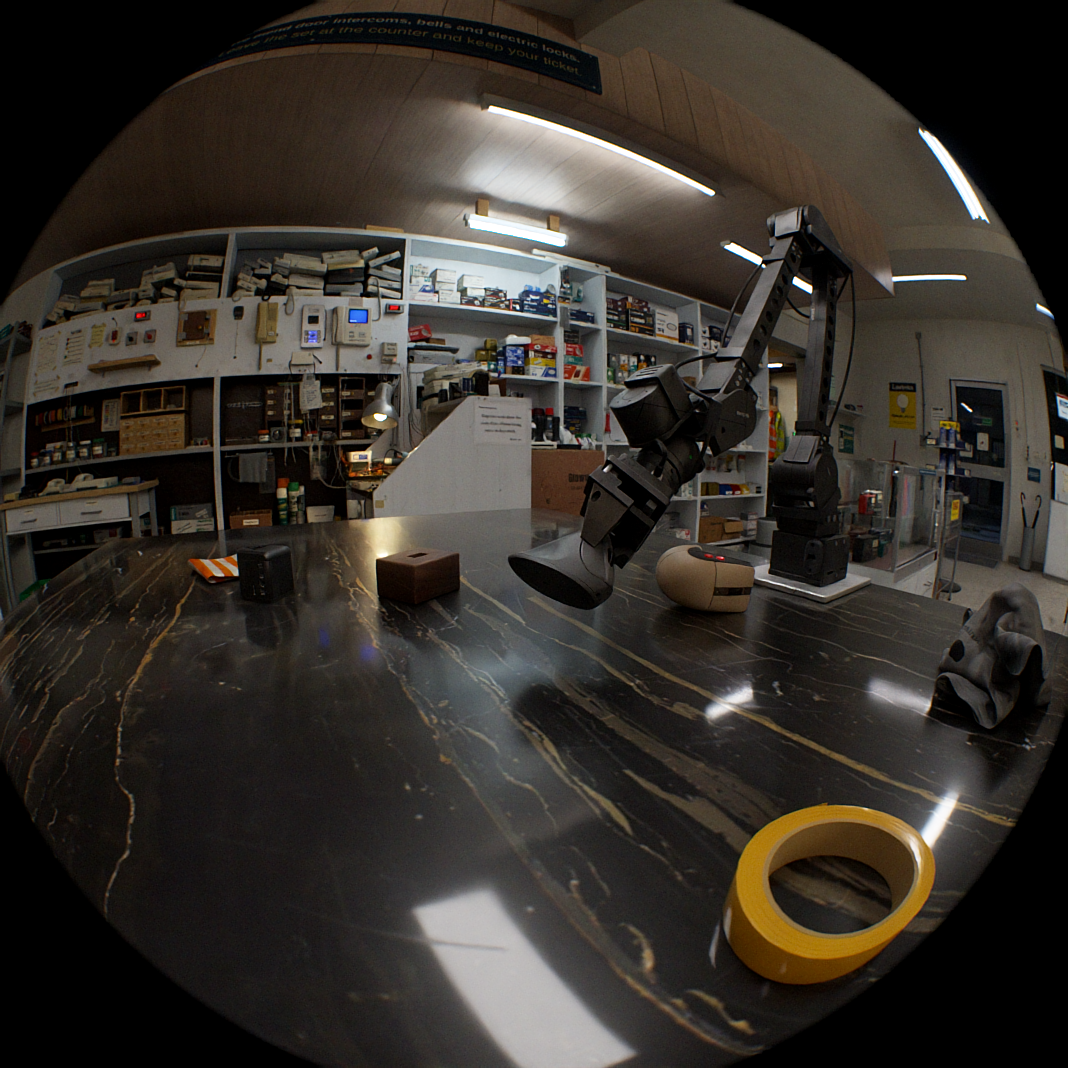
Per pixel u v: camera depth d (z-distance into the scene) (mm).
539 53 1140
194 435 2180
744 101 1632
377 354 2376
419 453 1859
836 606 555
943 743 233
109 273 1698
